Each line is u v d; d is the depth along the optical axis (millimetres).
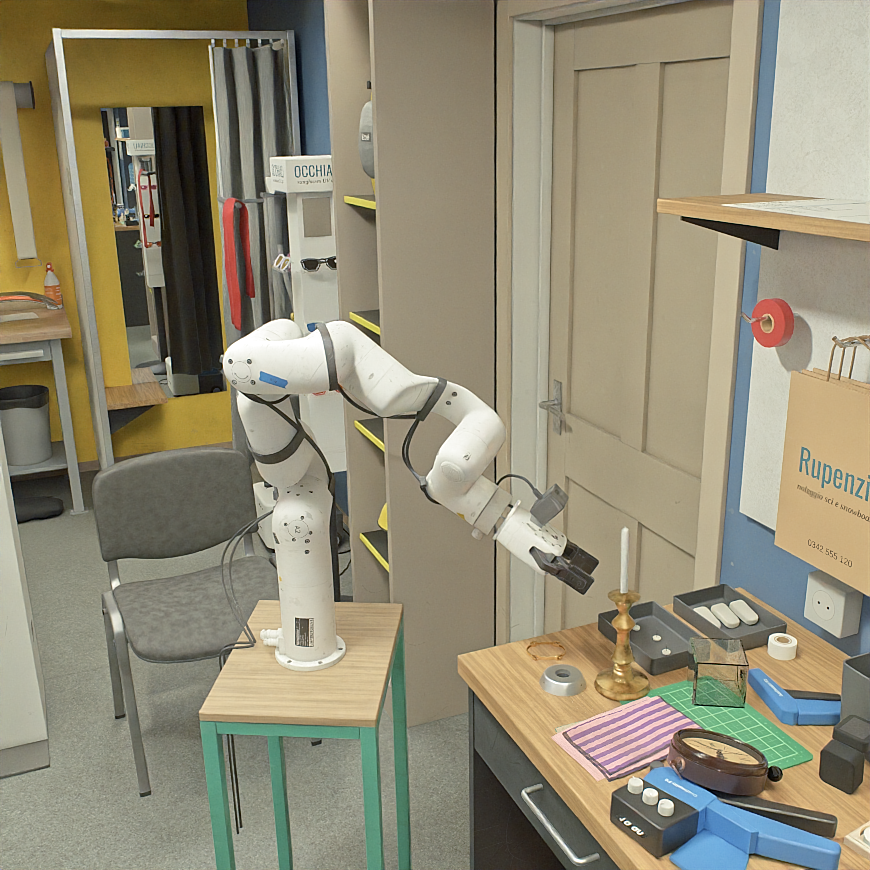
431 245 2556
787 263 1612
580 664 1621
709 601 1812
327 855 2454
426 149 2477
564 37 2386
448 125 2482
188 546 3002
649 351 2254
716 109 1931
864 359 1488
